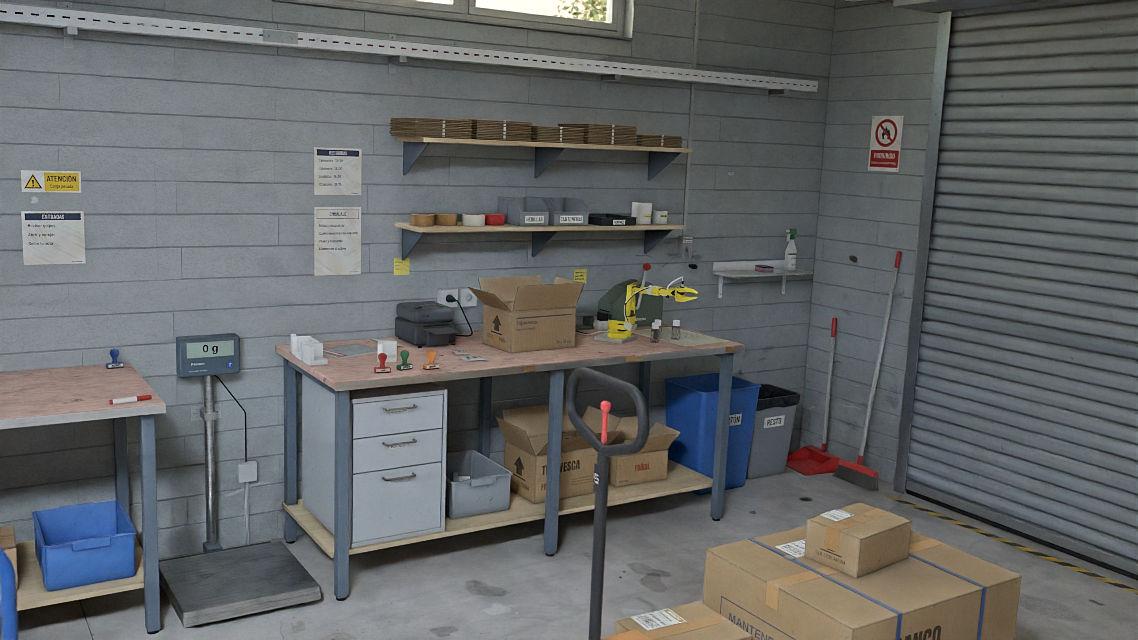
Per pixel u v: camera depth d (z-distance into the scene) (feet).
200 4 13.029
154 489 11.563
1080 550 15.170
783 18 18.295
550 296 14.449
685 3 17.085
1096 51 14.643
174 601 12.217
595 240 16.889
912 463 17.775
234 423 14.137
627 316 15.452
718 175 18.069
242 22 13.340
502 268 16.036
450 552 14.533
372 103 14.459
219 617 12.037
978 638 10.146
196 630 11.964
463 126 14.231
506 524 14.225
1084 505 15.145
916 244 17.646
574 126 15.688
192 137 13.237
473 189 15.530
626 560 14.502
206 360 13.449
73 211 12.624
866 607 9.506
